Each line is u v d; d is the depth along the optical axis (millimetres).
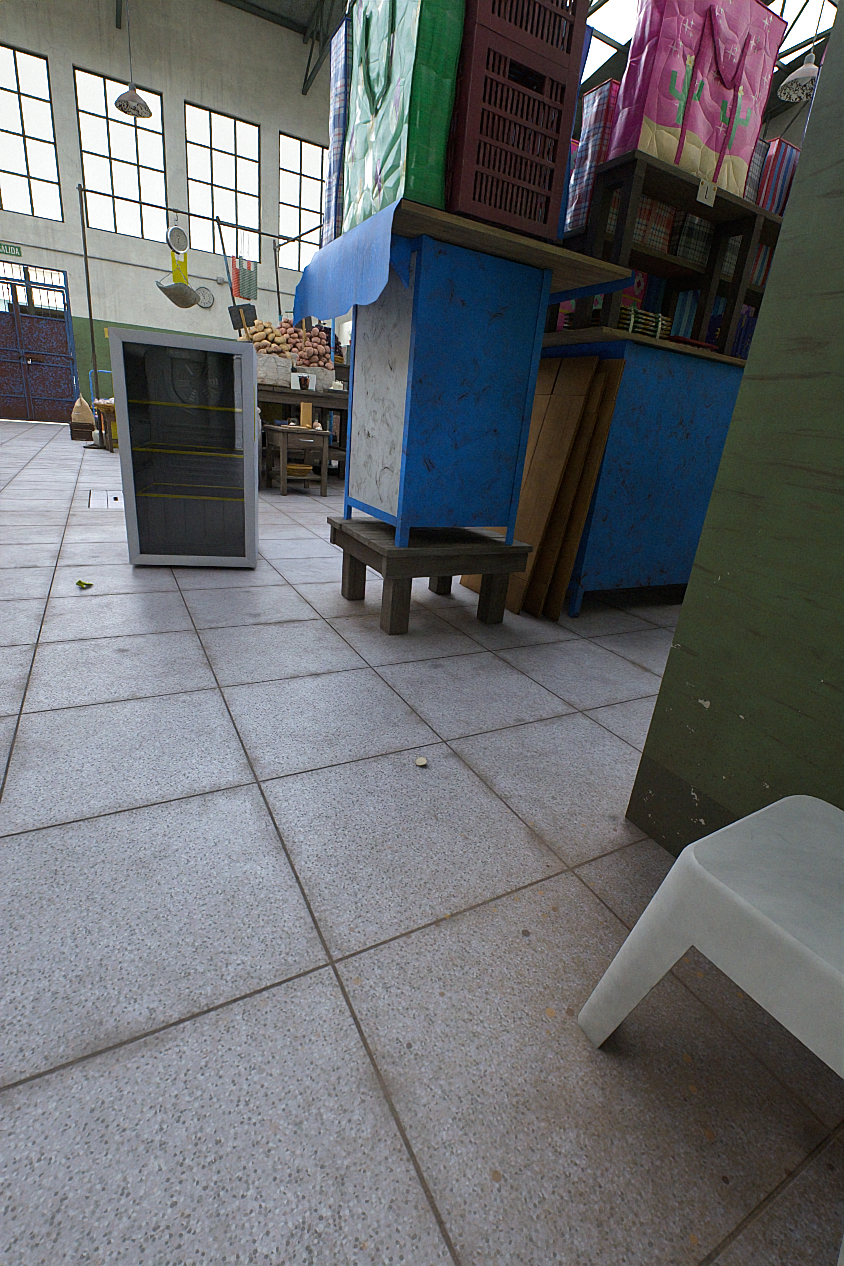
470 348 1537
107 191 9276
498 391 1625
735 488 785
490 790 1062
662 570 2267
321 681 1425
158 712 1213
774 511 741
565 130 1322
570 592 2451
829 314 663
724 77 1602
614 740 1281
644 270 2049
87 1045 581
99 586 1954
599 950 750
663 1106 577
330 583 2244
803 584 718
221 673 1415
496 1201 493
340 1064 588
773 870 539
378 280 1301
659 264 1962
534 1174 514
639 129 1546
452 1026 637
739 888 513
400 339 1528
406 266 1433
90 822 885
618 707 1441
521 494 2109
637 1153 536
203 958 687
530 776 1117
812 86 5791
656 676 1655
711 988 711
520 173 1343
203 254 10139
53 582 1949
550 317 1910
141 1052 580
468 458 1656
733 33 1563
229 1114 537
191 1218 464
